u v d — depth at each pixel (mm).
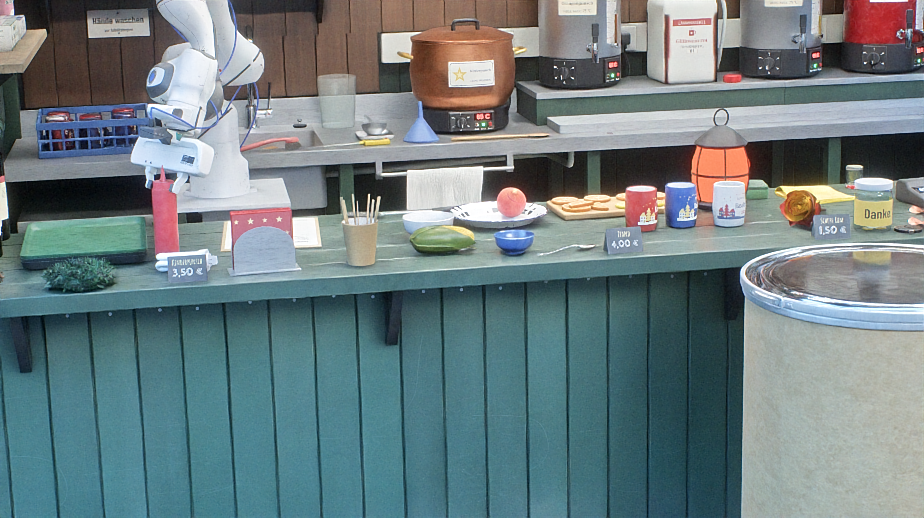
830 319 3092
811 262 3437
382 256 3597
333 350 3629
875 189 3681
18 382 3517
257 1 5561
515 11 5730
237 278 3432
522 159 5866
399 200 5817
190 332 3561
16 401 3525
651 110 5550
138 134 5119
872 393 3093
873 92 5681
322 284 3425
